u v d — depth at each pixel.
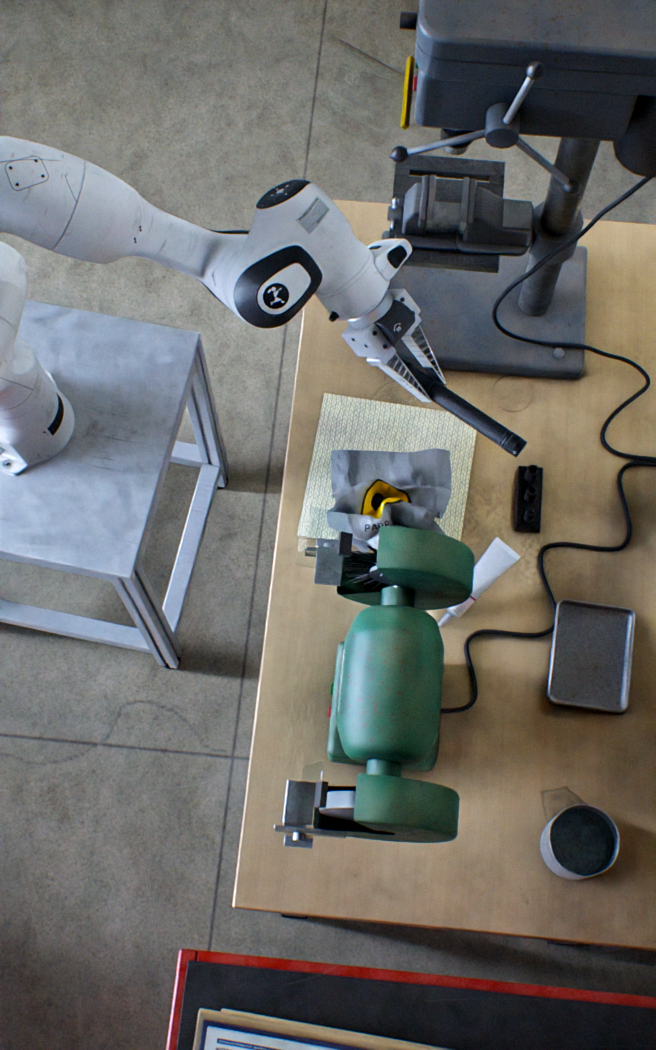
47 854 2.482
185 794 2.519
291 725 1.759
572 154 1.560
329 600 1.820
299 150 3.034
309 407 1.924
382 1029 1.451
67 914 2.443
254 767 1.740
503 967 2.403
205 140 3.046
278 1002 1.462
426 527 1.819
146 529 2.056
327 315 1.978
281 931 2.429
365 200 2.985
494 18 1.343
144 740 2.556
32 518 2.038
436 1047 1.434
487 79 1.384
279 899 1.681
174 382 2.118
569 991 1.466
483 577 1.793
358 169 3.014
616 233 2.023
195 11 3.178
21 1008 2.386
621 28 1.337
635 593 1.820
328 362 1.950
